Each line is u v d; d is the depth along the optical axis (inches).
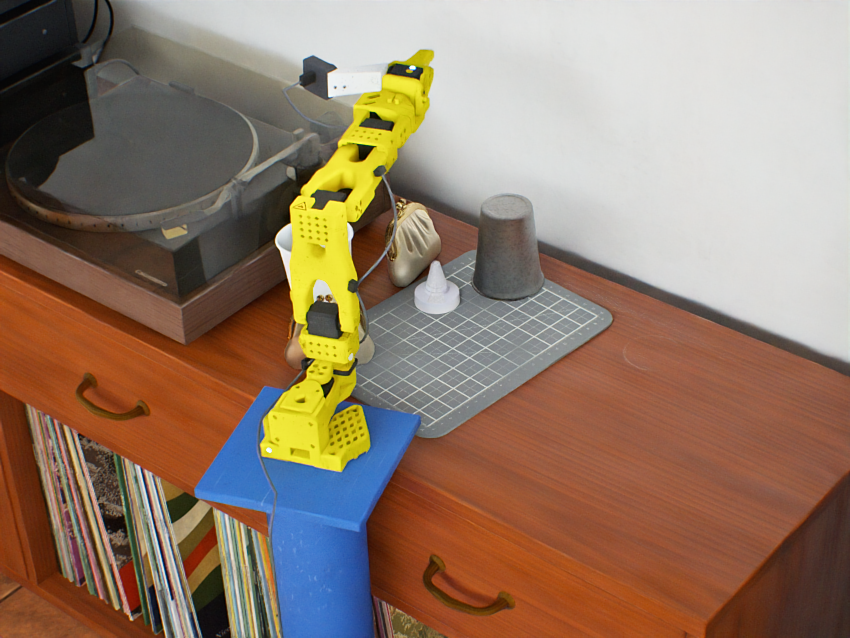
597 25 78.89
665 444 73.59
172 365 79.85
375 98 74.33
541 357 78.36
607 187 83.22
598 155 82.60
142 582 96.48
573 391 76.60
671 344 79.03
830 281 77.57
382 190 86.34
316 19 90.29
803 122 74.41
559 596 70.59
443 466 72.97
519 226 80.14
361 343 77.50
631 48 78.30
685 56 76.64
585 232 85.54
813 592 74.13
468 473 72.57
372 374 77.81
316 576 73.03
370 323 80.84
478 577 73.44
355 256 85.48
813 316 79.12
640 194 82.12
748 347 78.65
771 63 73.99
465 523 72.20
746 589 67.39
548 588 70.79
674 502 70.73
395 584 77.59
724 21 74.47
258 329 81.01
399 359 78.61
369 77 74.40
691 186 79.95
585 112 81.82
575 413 75.40
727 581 67.11
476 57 84.50
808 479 71.55
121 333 81.30
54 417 90.13
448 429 74.63
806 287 78.58
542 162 85.10
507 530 70.12
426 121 88.80
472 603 74.61
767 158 76.50
